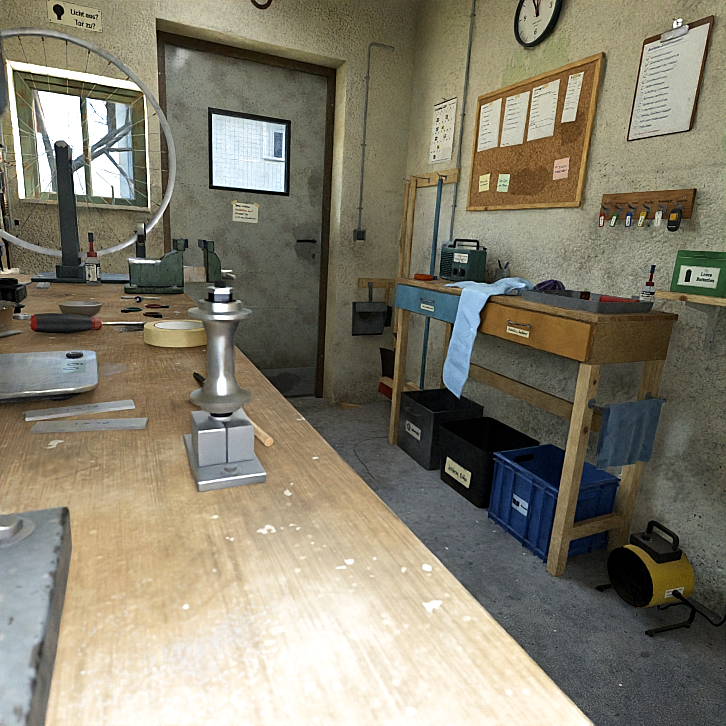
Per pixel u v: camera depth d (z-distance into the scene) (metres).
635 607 1.483
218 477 0.346
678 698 1.244
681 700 1.239
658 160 1.647
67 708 0.183
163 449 0.403
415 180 2.778
